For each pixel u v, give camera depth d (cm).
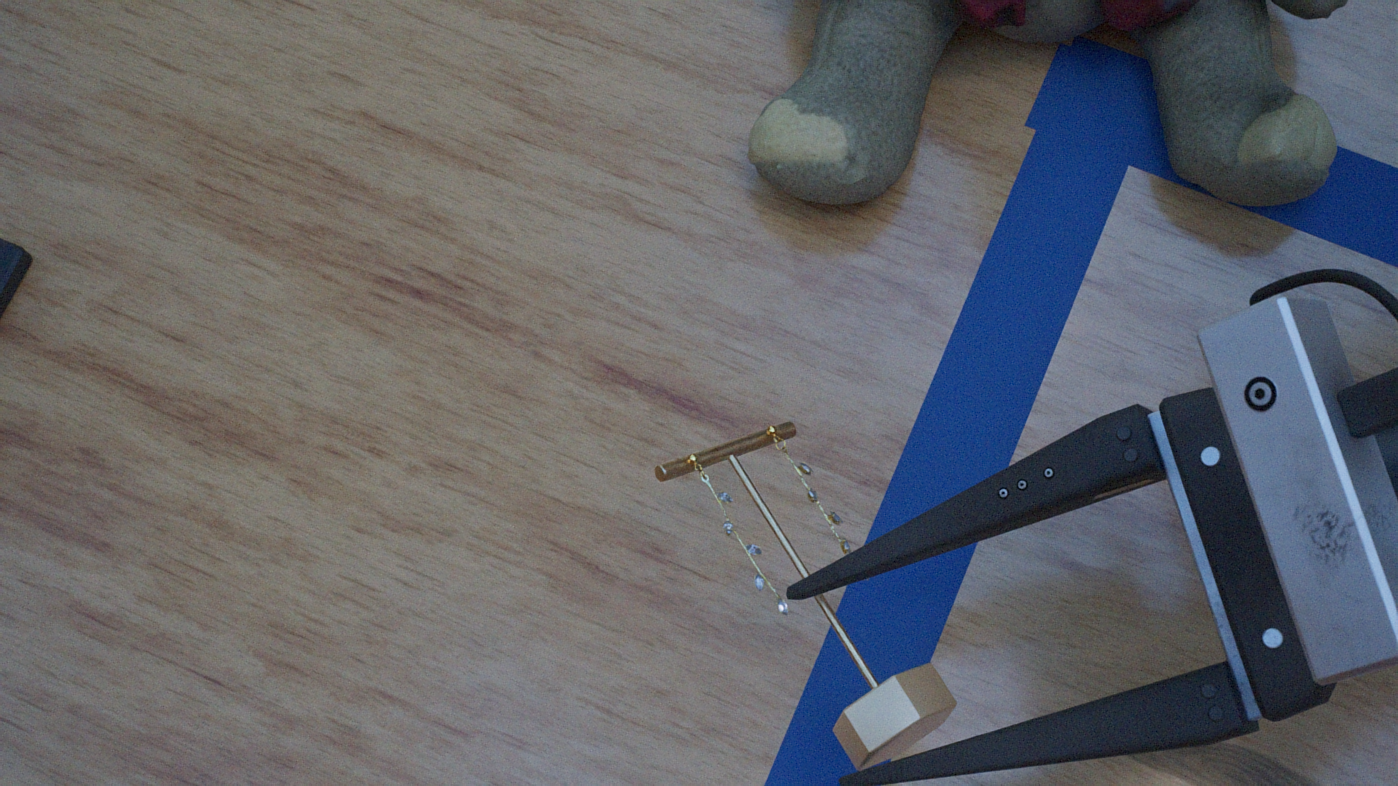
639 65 78.8
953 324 75.0
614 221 77.0
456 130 78.5
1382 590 44.7
